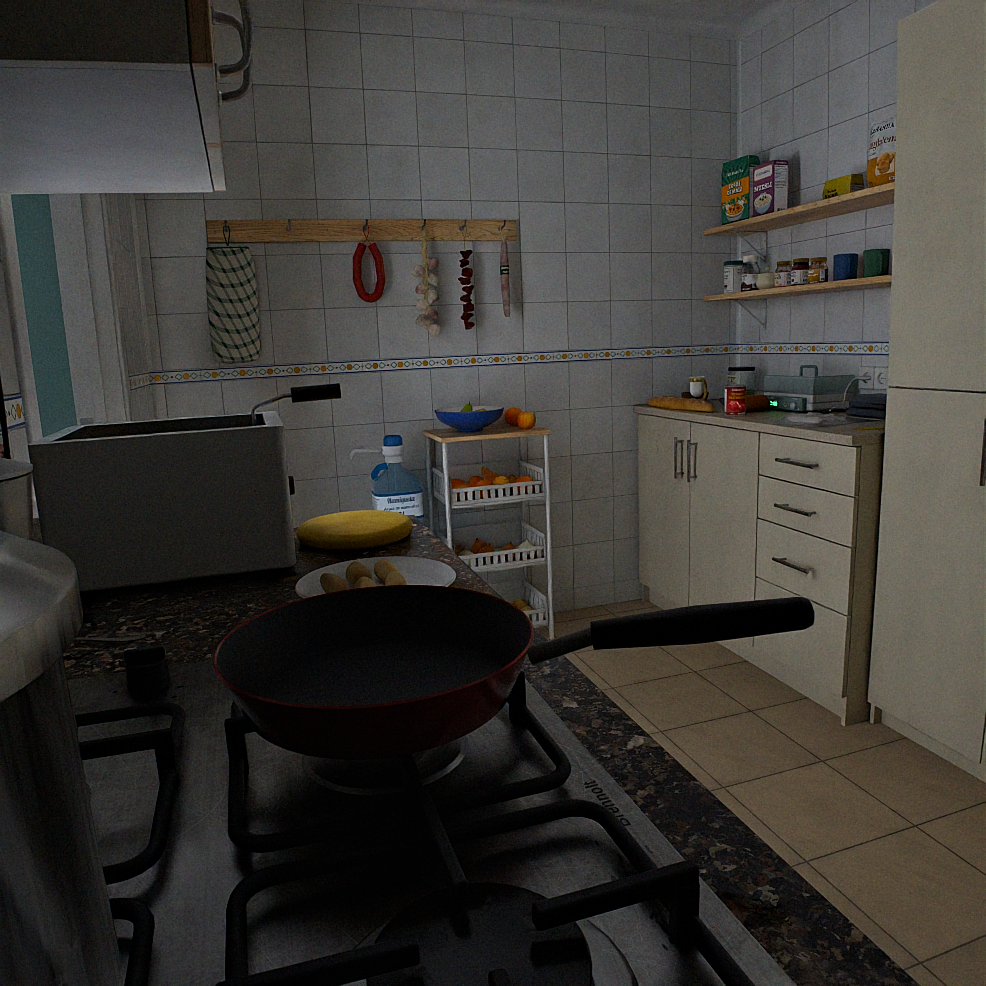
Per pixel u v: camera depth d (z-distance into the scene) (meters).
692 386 3.069
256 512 0.961
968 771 1.990
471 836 0.422
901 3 2.381
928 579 2.015
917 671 2.077
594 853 0.420
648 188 3.171
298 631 0.597
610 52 3.020
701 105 3.181
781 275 2.906
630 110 3.088
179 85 0.679
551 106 2.986
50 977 0.225
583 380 3.230
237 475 0.946
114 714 0.577
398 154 2.839
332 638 0.612
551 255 3.092
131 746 0.485
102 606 0.900
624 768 0.515
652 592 3.435
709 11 2.981
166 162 0.949
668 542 3.162
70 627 0.242
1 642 0.201
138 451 0.905
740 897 0.388
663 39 3.079
